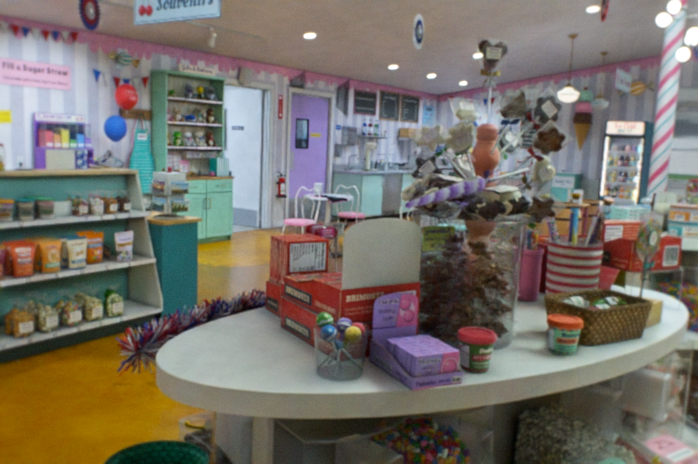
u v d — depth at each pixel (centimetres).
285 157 1043.5
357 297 107.4
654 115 1208.5
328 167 1142.9
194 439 143.0
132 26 732.8
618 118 1244.4
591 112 1249.2
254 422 115.9
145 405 341.8
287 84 1027.1
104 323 443.7
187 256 500.2
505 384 102.6
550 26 903.8
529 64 1178.2
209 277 656.1
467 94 1413.8
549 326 116.6
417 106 1378.7
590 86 1268.0
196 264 508.8
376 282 109.2
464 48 997.3
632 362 120.5
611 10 845.3
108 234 483.3
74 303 429.6
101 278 482.7
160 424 320.3
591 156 1279.0
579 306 121.0
